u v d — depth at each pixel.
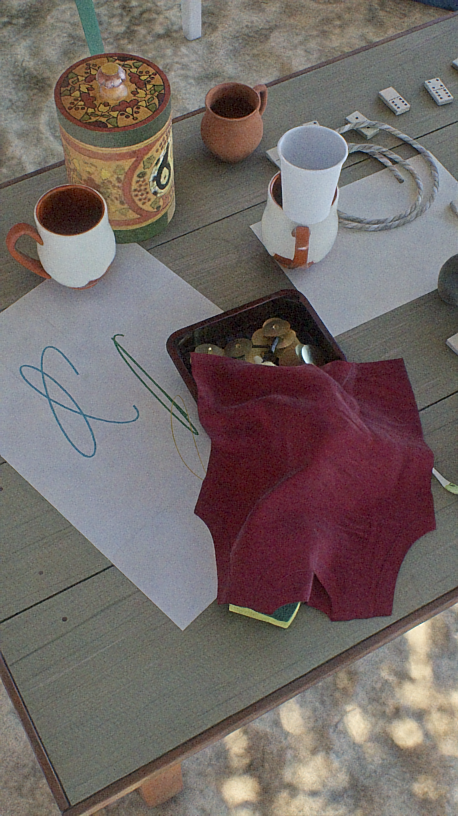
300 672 1.019
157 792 1.560
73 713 0.994
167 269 1.294
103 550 1.086
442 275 1.226
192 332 1.199
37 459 1.144
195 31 2.657
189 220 1.339
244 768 1.687
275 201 1.198
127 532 1.098
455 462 1.150
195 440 1.160
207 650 1.030
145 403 1.186
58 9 2.736
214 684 1.011
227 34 2.687
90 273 1.219
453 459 1.152
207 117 1.344
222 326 1.216
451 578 1.075
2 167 2.415
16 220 1.335
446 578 1.075
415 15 2.736
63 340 1.232
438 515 1.114
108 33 2.688
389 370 1.213
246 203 1.357
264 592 1.033
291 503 1.086
